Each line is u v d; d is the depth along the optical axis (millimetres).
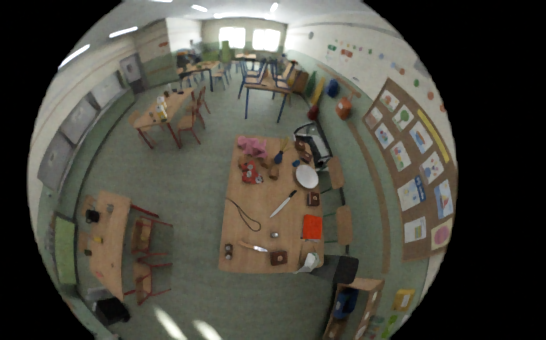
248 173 990
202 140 2078
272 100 2833
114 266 578
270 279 1195
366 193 1146
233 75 3737
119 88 2117
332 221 1524
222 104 2629
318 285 1106
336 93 1608
